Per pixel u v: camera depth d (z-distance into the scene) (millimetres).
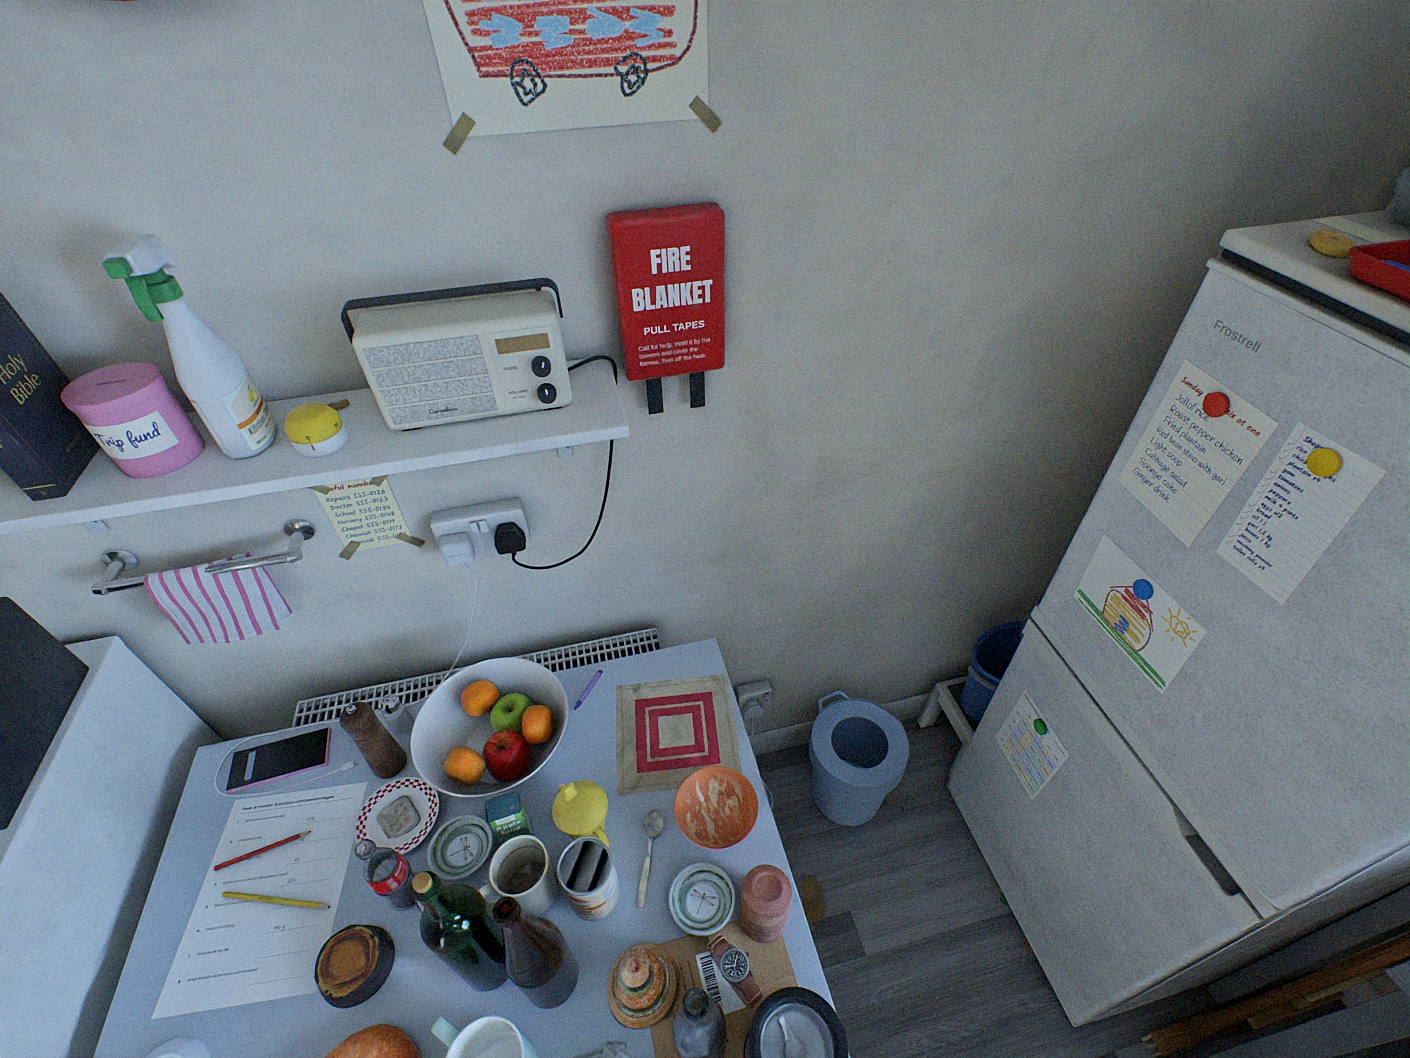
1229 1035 1437
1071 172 968
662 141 812
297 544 1024
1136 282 1131
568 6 703
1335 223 800
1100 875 1228
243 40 661
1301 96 976
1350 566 724
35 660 942
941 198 947
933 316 1077
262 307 827
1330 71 961
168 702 1183
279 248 789
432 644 1307
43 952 863
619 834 1040
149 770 1108
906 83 835
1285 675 817
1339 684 758
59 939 889
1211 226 1091
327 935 944
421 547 1140
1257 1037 1433
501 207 817
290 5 652
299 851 1029
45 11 615
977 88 859
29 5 610
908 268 1008
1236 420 819
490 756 1048
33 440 733
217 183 733
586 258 883
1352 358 687
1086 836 1247
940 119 874
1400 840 732
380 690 1296
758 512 1281
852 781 1580
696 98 788
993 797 1557
